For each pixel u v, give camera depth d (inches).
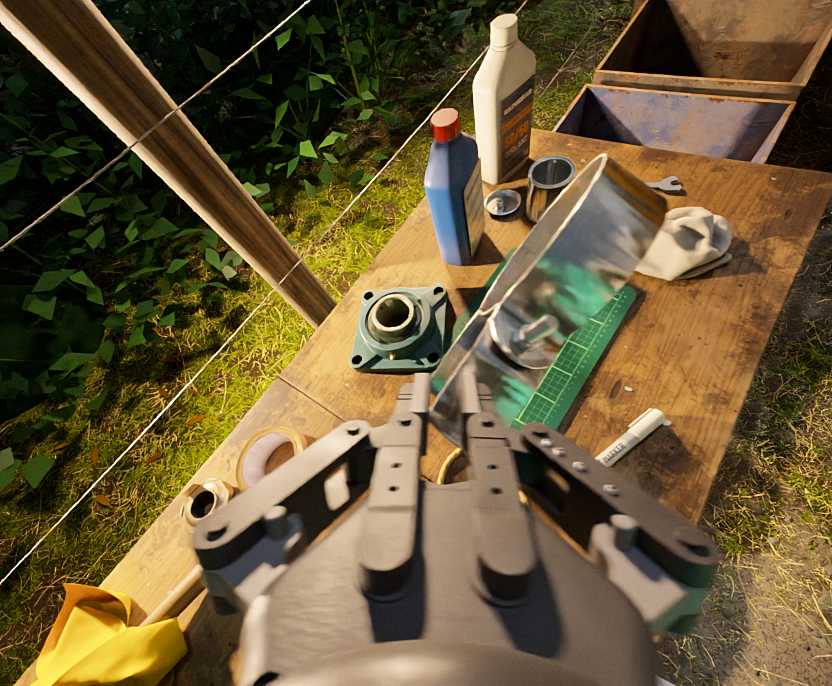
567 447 4.73
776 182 24.13
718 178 25.16
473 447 4.44
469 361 7.29
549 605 3.01
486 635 2.82
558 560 3.36
